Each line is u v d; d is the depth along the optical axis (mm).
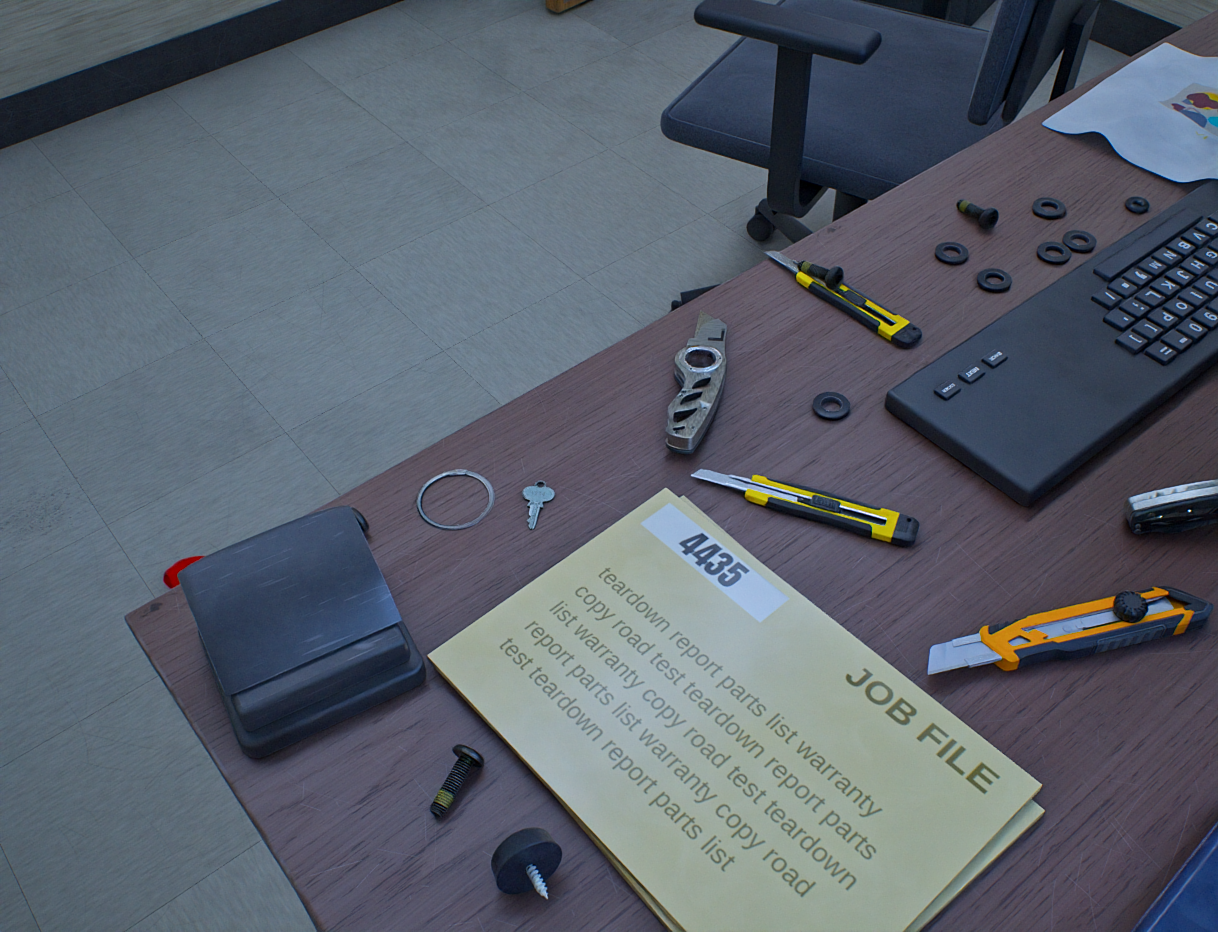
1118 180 1053
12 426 1953
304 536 710
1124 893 619
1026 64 1389
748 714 685
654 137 2481
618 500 816
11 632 1669
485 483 829
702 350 894
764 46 1801
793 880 617
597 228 2271
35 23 2440
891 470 826
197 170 2454
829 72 1735
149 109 2626
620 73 2665
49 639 1659
